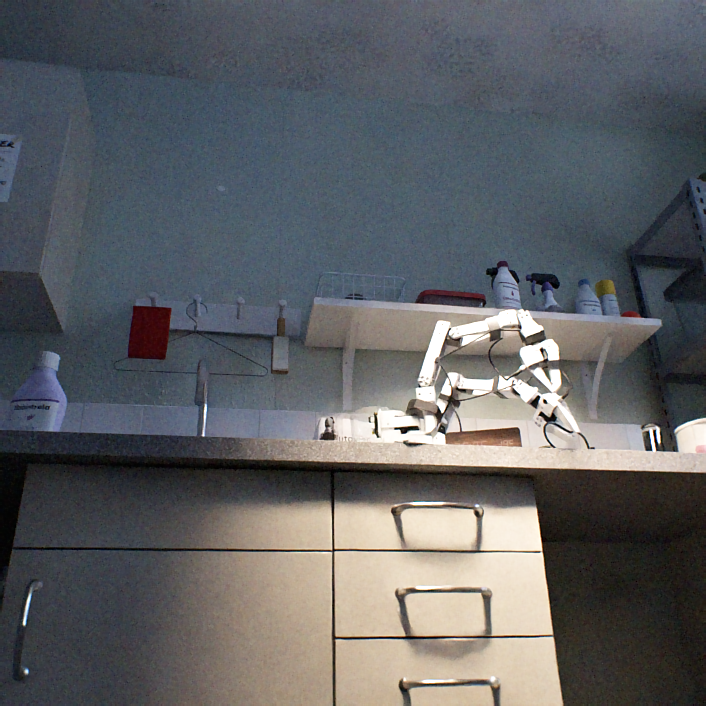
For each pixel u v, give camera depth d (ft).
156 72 7.985
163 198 7.313
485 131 8.445
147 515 4.068
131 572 3.923
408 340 6.767
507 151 8.361
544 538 6.242
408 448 4.357
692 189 6.771
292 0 7.224
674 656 6.111
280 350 6.470
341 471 4.408
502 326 4.654
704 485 4.870
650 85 8.317
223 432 6.318
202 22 7.429
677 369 7.204
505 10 7.383
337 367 6.794
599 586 6.273
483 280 7.504
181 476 4.195
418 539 4.256
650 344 7.321
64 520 3.986
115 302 6.721
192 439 4.167
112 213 7.139
